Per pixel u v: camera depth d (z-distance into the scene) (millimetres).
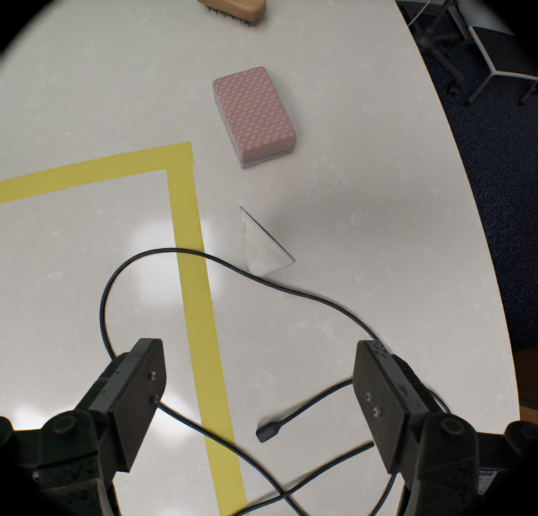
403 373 86
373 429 83
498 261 1076
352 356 289
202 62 339
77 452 51
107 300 285
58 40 338
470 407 285
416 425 66
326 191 318
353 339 292
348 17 366
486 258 315
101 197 303
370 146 331
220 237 303
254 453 268
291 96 337
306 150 325
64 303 282
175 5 355
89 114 320
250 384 279
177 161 315
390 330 296
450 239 317
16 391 263
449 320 301
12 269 285
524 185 1146
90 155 311
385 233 313
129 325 283
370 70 351
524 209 1125
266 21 356
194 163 316
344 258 306
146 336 282
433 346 295
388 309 299
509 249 1088
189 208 306
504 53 1004
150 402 88
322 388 282
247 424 273
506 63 992
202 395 275
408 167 329
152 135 319
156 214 303
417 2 1225
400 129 338
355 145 330
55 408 263
